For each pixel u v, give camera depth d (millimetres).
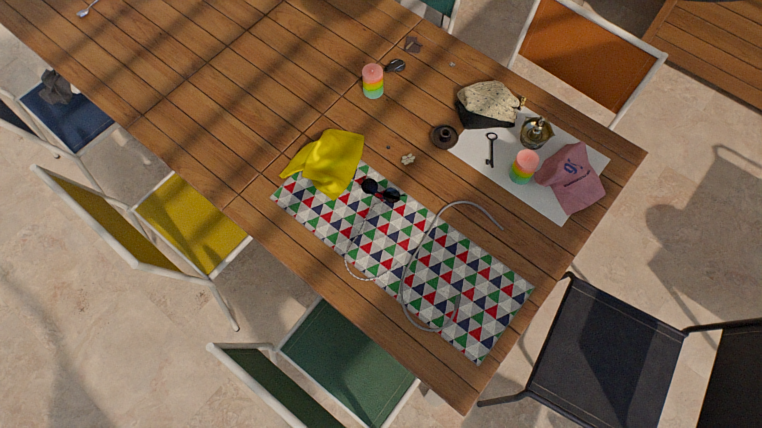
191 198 1841
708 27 2335
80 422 1929
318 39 1762
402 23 1793
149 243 1598
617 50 1674
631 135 2463
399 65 1685
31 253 2224
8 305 2126
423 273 1395
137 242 1503
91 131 1971
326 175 1506
